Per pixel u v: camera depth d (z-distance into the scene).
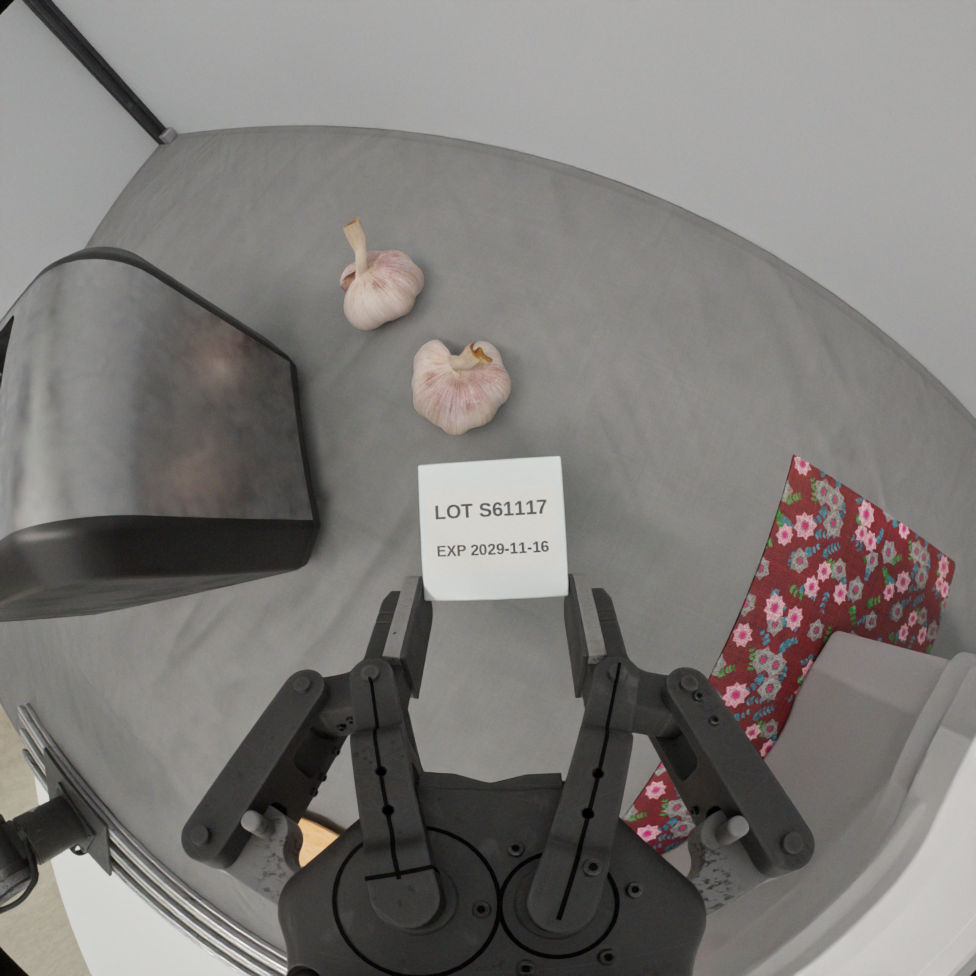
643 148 0.211
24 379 0.073
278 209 0.277
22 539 0.067
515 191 0.259
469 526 0.130
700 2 0.093
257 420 0.183
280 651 0.234
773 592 0.213
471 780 0.071
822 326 0.230
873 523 0.211
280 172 0.284
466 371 0.204
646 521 0.227
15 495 0.068
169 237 0.290
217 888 0.212
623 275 0.244
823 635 0.206
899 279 0.175
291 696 0.086
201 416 0.141
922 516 0.207
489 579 0.127
